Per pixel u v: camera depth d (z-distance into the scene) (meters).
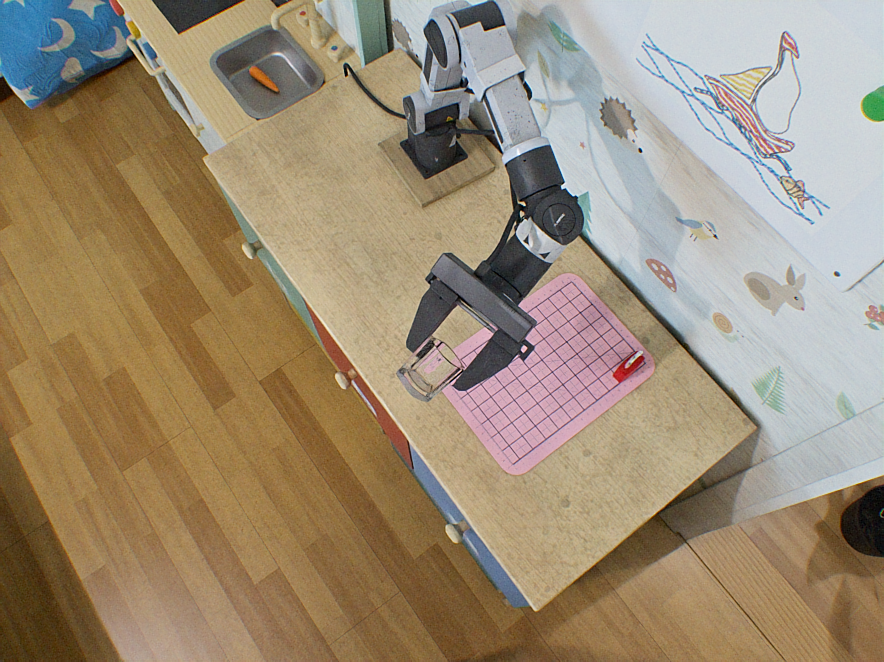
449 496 1.019
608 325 1.105
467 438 1.038
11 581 1.581
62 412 1.737
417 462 1.167
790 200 0.735
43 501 1.652
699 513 1.427
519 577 0.963
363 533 1.624
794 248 0.788
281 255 1.158
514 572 0.965
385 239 1.169
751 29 0.652
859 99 0.599
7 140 2.063
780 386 0.962
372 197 1.200
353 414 1.734
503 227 1.177
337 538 1.620
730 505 1.283
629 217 1.040
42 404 1.745
